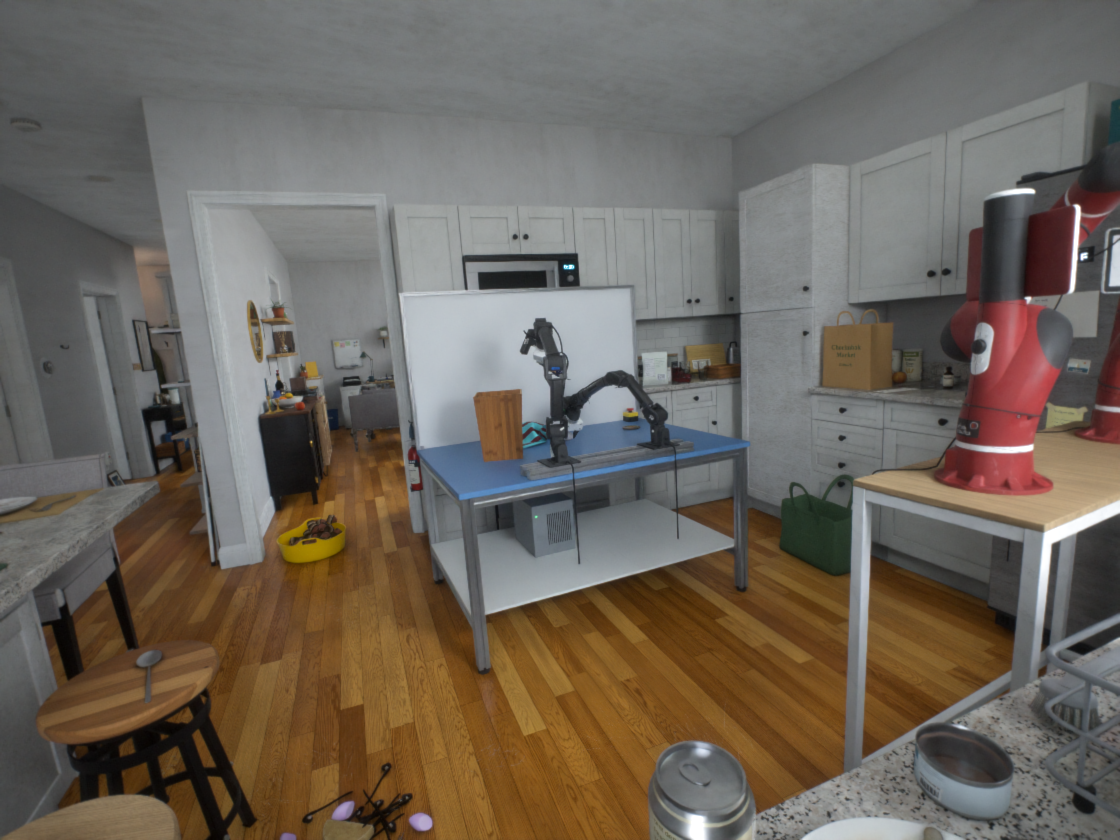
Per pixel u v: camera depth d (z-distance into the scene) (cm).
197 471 407.9
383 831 145.9
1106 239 134.4
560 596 272.1
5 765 130.3
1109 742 47.6
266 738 184.6
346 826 143.1
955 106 273.1
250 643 246.9
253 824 150.5
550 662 217.7
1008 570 206.6
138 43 241.6
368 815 149.8
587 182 390.0
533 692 199.9
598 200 394.9
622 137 395.1
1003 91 252.5
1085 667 52.1
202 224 308.6
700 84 328.1
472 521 202.7
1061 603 177.7
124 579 329.7
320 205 330.4
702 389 376.7
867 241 294.8
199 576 327.1
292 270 873.0
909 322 311.3
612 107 354.0
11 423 410.8
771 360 337.8
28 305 423.2
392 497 470.2
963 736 46.4
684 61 297.8
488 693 201.1
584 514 321.8
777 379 335.0
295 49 257.8
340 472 579.0
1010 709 52.7
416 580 301.9
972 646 207.2
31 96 279.6
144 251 697.7
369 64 277.3
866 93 317.4
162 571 338.6
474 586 206.3
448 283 332.8
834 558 270.7
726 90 339.0
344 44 256.9
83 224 535.5
